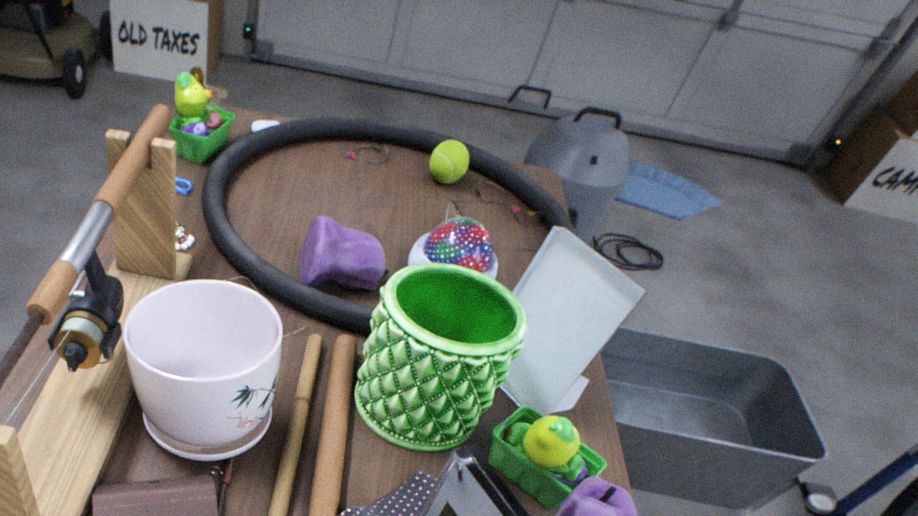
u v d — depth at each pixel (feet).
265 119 4.041
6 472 1.594
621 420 5.209
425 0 9.694
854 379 7.220
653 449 5.394
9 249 7.004
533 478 2.337
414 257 3.044
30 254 6.990
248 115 4.049
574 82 10.167
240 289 2.240
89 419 2.342
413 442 2.470
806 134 10.165
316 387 2.644
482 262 2.947
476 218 3.590
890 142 9.206
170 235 2.706
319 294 2.837
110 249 3.059
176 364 2.453
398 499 2.319
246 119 4.013
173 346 2.411
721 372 6.127
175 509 2.065
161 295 2.230
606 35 9.640
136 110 9.245
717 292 7.996
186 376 2.480
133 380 2.124
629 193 9.261
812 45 9.315
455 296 2.471
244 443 2.352
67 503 2.116
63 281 1.915
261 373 2.030
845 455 6.445
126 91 9.572
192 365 2.479
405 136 3.942
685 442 5.262
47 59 8.956
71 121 8.850
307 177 3.663
